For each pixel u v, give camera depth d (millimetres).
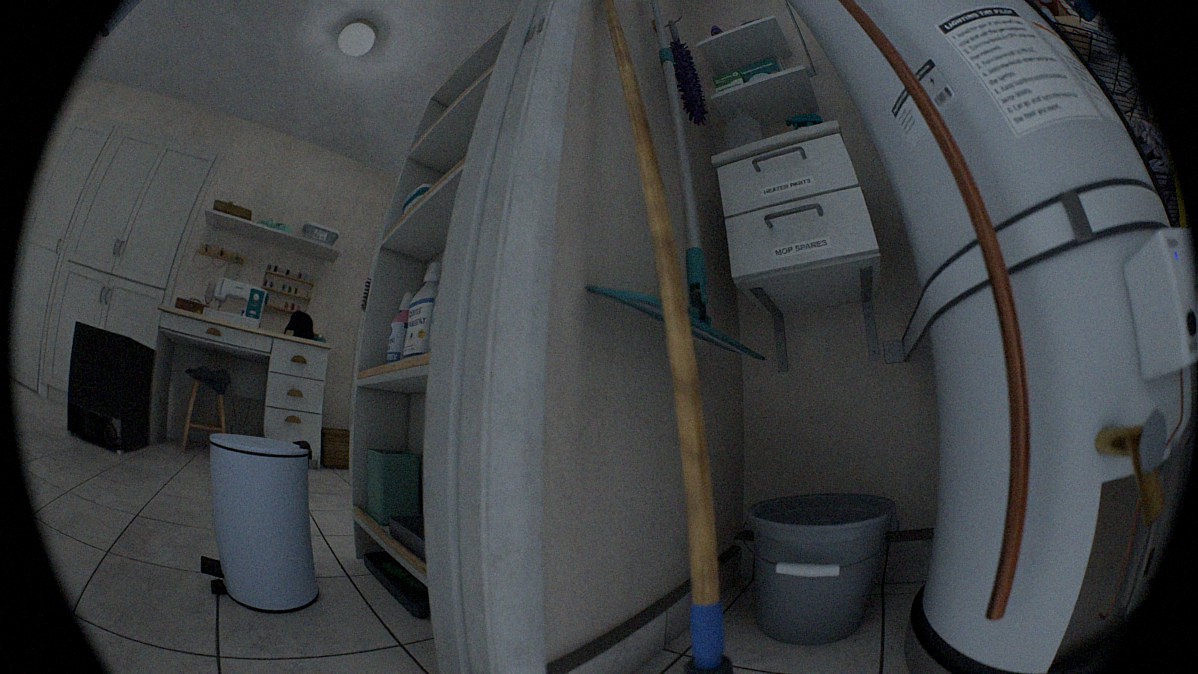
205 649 143
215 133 1387
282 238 1888
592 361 441
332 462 1823
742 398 870
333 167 2325
